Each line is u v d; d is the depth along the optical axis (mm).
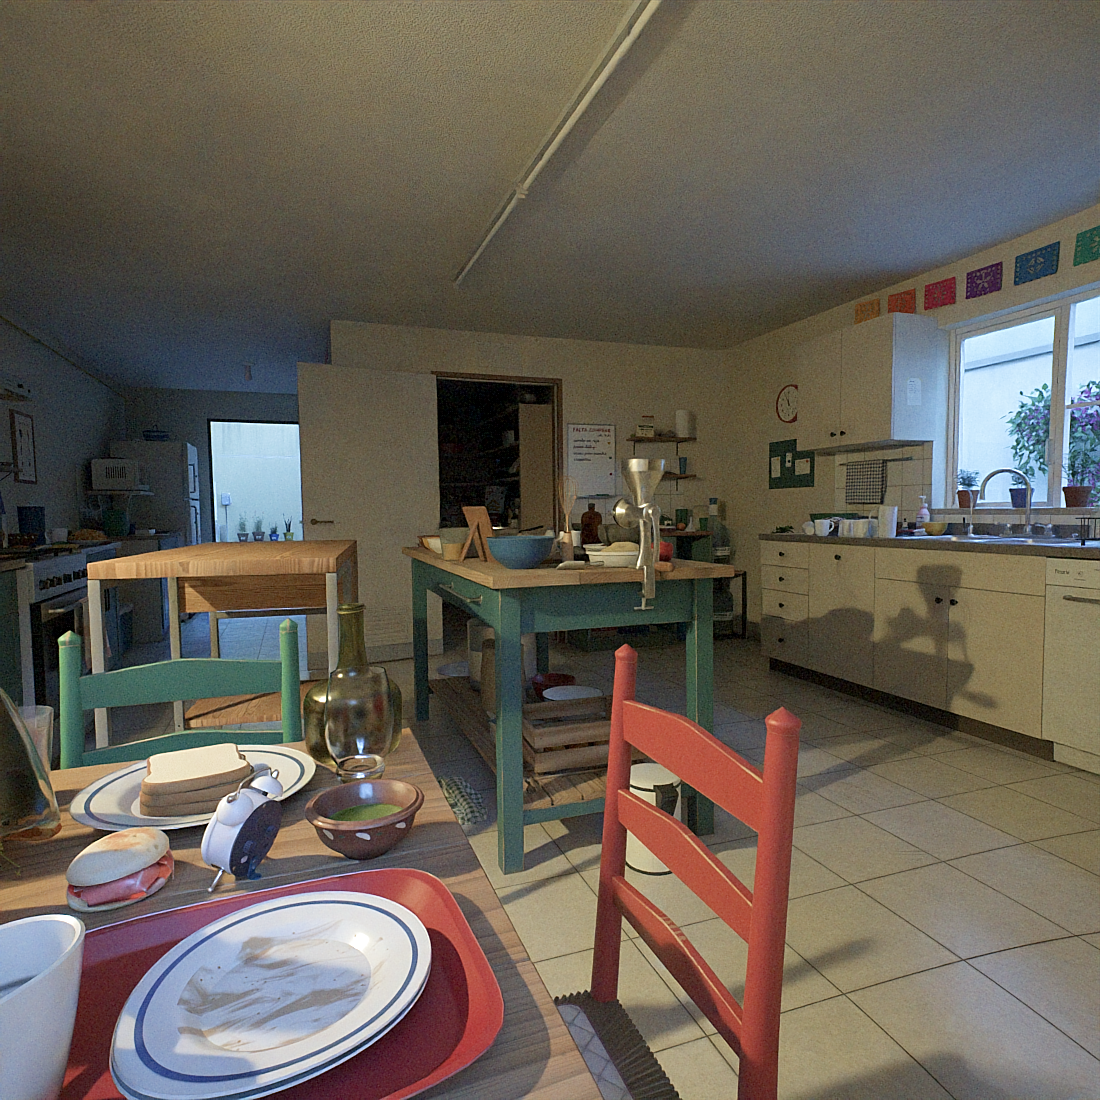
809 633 4194
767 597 4551
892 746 3151
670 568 1979
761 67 2141
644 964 1666
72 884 596
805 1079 1338
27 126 2520
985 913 1865
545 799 2133
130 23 1996
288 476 11440
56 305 4497
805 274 4058
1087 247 3263
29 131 2547
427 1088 389
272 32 1975
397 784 738
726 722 3520
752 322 5091
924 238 3531
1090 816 2446
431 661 5003
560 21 1927
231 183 2843
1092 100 2474
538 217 3212
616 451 5678
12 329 4547
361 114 2360
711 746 706
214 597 2066
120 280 4010
